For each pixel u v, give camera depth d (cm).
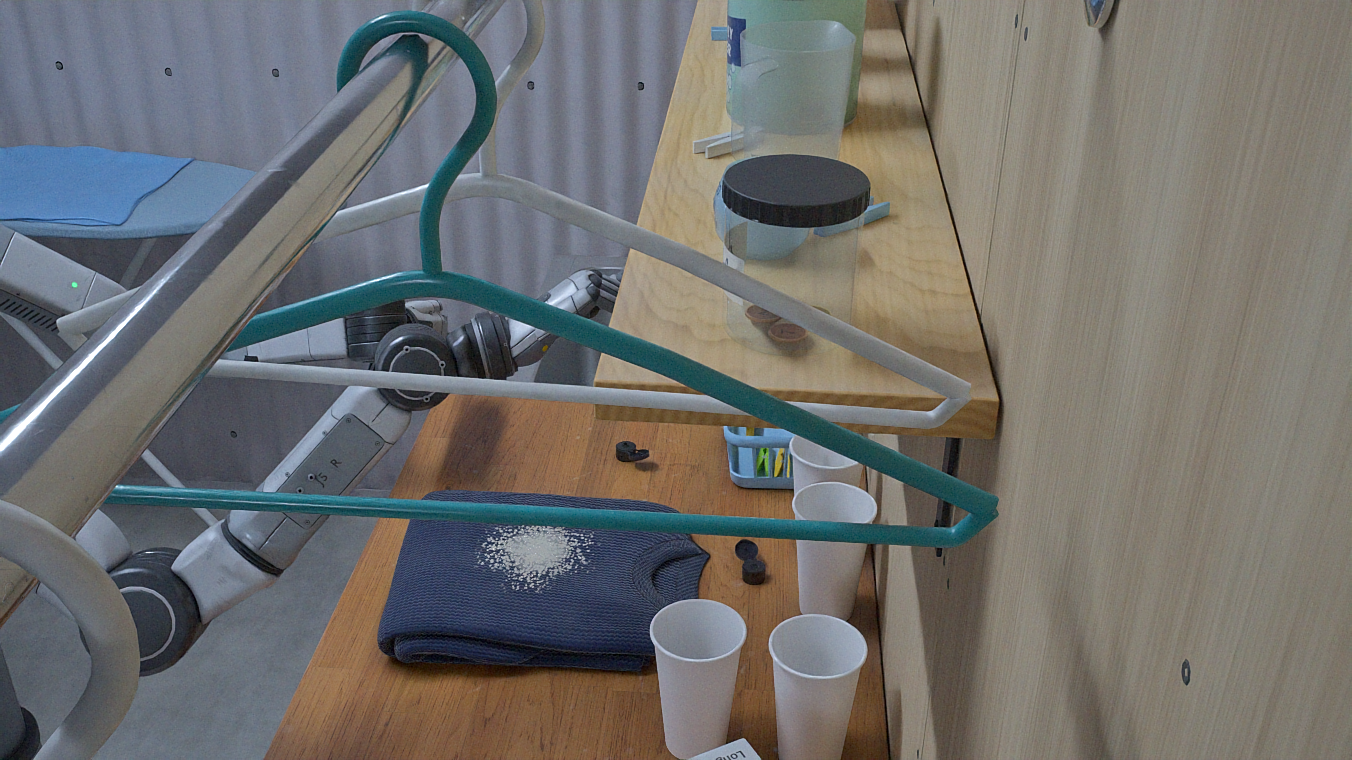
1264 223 38.6
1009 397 76.5
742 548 155.3
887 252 96.2
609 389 61.0
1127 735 49.9
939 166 113.6
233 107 280.8
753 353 82.3
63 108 284.5
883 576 145.3
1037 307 69.9
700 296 89.4
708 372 48.9
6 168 271.4
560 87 273.9
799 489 152.7
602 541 153.2
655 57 268.3
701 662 120.0
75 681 268.6
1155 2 50.9
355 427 116.7
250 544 116.1
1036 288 70.4
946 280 92.1
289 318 49.0
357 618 146.2
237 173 272.0
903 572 126.2
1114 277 54.8
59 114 284.6
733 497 167.7
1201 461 43.0
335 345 156.0
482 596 141.1
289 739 130.2
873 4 161.2
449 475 171.3
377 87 38.9
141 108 283.5
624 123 275.4
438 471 172.0
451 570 144.2
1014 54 80.4
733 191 78.6
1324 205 34.5
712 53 141.5
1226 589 40.2
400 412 117.4
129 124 284.3
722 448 177.8
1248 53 40.6
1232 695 39.4
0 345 314.4
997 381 80.7
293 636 281.1
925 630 108.4
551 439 179.2
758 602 149.5
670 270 93.0
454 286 47.8
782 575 153.8
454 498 157.1
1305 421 35.0
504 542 149.0
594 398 61.0
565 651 138.4
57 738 21.1
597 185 283.4
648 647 138.4
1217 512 41.3
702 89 130.3
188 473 327.5
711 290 90.2
